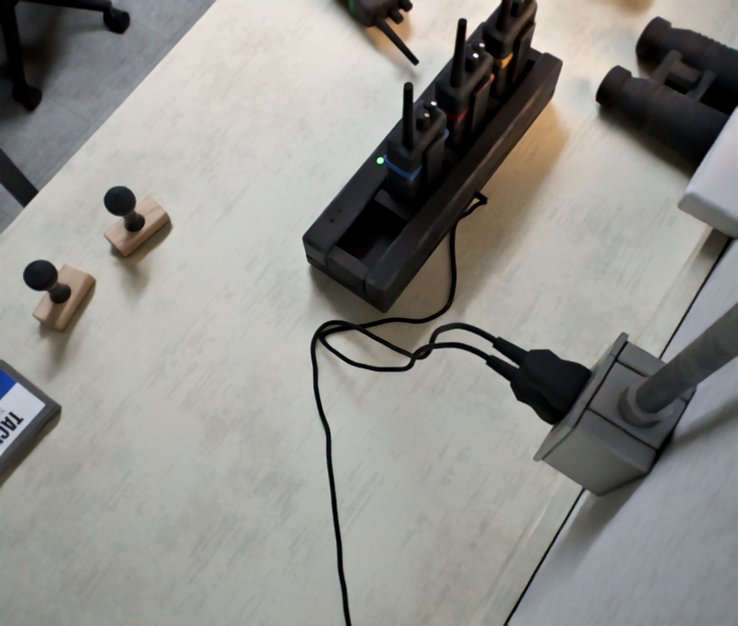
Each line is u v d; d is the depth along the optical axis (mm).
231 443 719
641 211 791
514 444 712
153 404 734
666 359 646
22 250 794
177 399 735
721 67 792
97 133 840
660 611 286
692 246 776
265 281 775
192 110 848
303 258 783
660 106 779
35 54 2011
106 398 737
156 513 699
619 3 882
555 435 478
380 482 703
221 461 714
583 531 532
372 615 665
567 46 864
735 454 313
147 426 727
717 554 266
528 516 690
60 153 1907
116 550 689
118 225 779
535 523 633
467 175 736
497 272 772
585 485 536
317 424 723
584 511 577
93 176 822
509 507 693
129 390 740
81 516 700
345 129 834
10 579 683
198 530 693
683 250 775
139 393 738
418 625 661
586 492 623
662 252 775
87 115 1944
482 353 542
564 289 764
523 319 754
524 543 626
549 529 628
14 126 1937
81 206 810
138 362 749
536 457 544
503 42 704
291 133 834
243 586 676
